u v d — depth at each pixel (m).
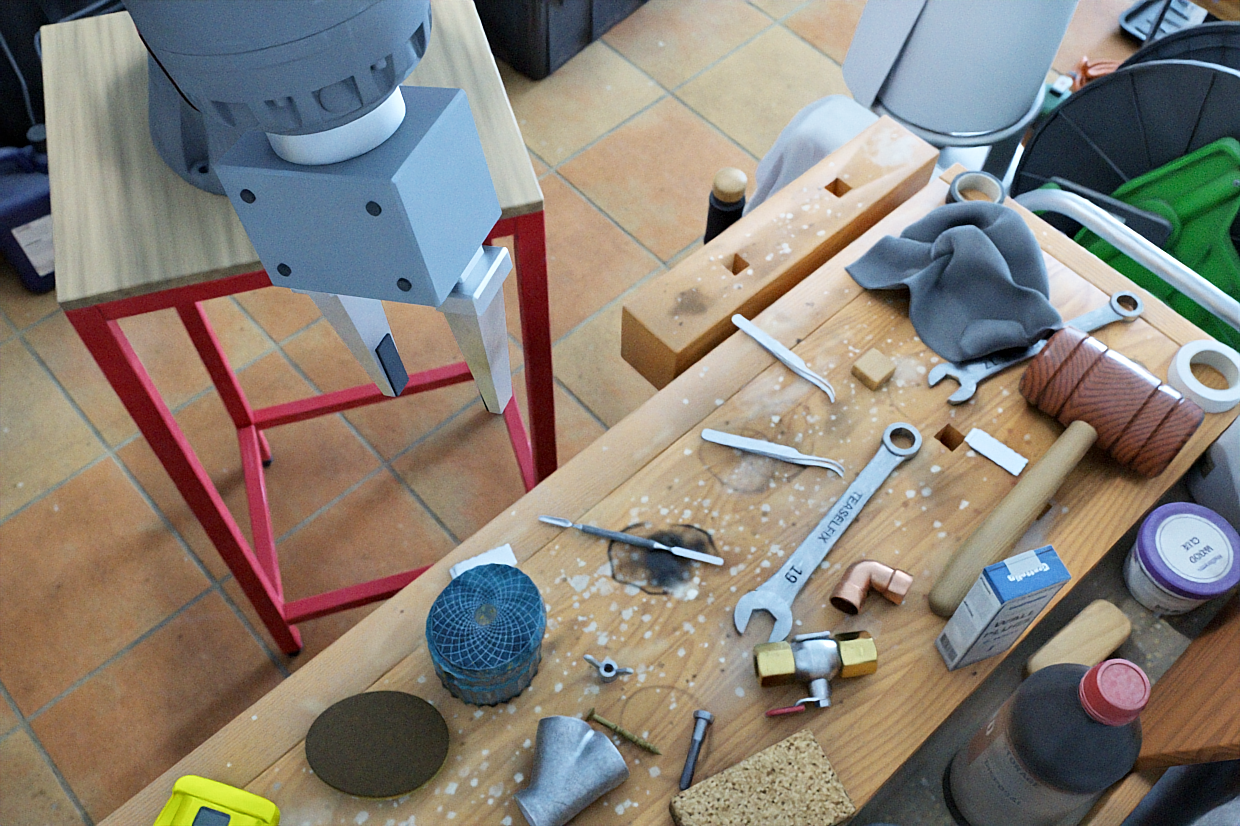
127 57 1.164
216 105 0.404
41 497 1.894
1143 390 0.901
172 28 0.377
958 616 0.811
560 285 2.135
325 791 0.806
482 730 0.828
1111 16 2.537
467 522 1.872
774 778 0.784
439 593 0.884
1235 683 0.785
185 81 0.399
